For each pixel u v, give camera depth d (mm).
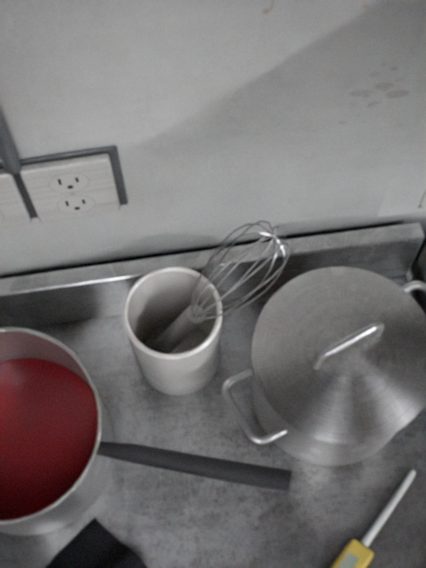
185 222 821
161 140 680
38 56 558
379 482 848
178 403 890
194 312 796
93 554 821
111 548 824
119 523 837
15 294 843
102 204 739
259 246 856
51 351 839
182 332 815
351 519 832
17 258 840
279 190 787
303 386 751
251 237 873
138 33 552
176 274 809
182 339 832
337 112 676
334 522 832
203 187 762
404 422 741
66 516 798
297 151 725
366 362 758
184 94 625
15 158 649
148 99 625
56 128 641
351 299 786
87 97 611
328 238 858
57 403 861
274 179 766
